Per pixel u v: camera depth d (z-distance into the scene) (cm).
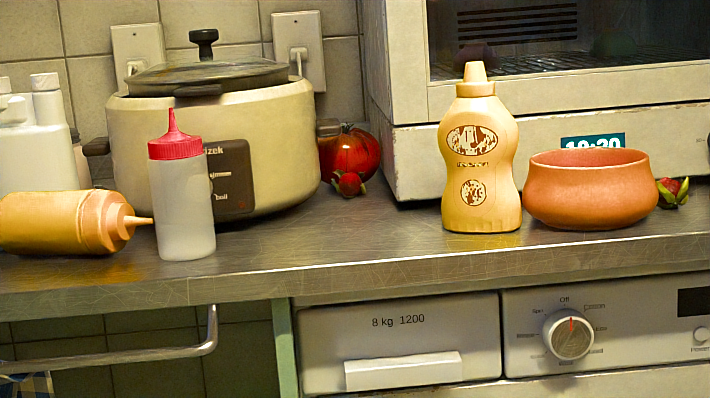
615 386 96.5
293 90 103.2
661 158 104.0
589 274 93.3
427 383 91.9
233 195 98.3
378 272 86.4
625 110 102.6
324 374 93.8
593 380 96.2
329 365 93.6
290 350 90.3
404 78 100.2
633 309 94.2
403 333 93.3
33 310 85.2
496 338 94.1
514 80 101.0
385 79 104.3
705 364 96.6
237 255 91.5
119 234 93.0
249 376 149.9
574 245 86.9
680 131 103.4
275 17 133.8
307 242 94.4
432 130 101.7
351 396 95.1
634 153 95.6
